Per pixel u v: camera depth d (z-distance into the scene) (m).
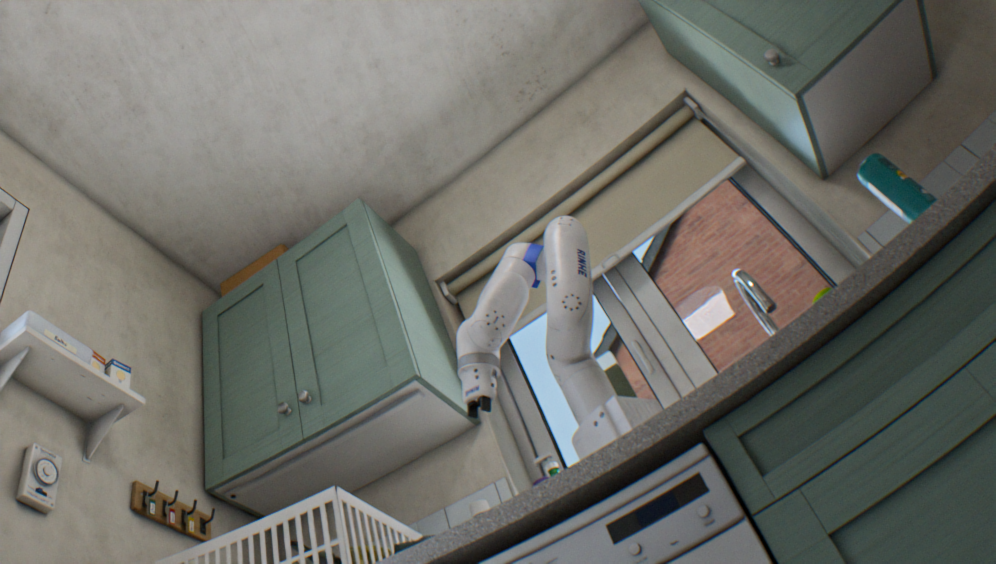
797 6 1.255
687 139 1.722
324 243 2.148
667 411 0.776
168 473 1.743
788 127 1.283
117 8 2.063
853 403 0.606
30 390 1.609
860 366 0.625
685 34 1.597
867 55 1.097
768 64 1.241
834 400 0.629
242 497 1.788
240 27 2.084
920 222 0.620
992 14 1.040
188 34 2.099
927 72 1.108
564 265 1.072
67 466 1.522
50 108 2.232
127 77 2.172
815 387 0.660
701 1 1.503
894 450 0.528
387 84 2.164
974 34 1.065
